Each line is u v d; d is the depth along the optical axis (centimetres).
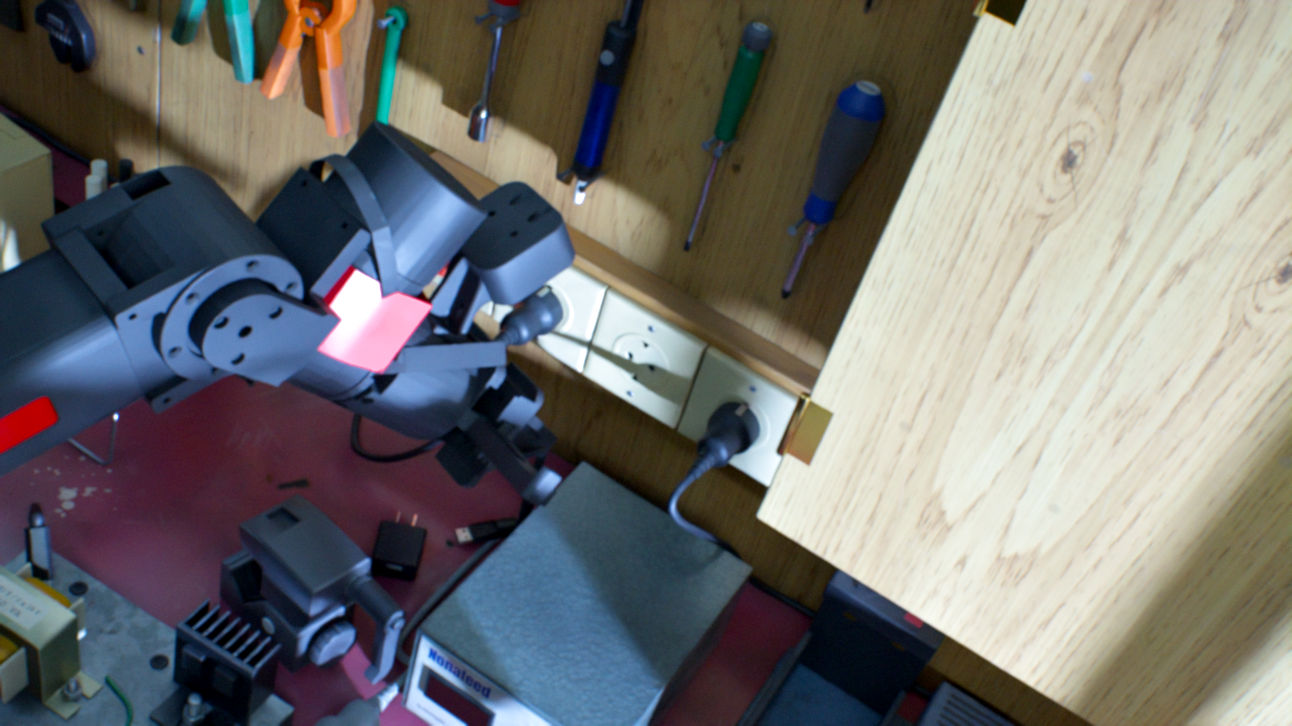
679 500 112.6
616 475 115.0
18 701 86.6
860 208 90.5
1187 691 68.6
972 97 59.1
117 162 128.5
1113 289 60.1
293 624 92.7
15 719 85.7
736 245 97.1
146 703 88.6
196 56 115.9
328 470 109.9
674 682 94.6
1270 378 58.5
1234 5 52.0
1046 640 71.6
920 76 83.8
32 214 114.6
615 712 88.6
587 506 100.8
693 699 102.4
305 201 57.0
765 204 94.1
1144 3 53.6
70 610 86.6
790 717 101.9
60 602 87.0
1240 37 52.4
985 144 59.8
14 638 83.8
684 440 109.0
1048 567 69.2
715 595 97.7
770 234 95.1
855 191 90.1
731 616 104.1
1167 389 61.1
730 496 109.5
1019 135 58.8
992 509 69.2
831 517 75.0
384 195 56.8
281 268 52.9
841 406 70.9
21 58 128.2
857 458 72.0
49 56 125.9
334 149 112.9
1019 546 69.5
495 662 89.2
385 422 64.3
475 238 64.1
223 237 51.7
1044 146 58.5
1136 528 65.5
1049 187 59.3
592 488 102.3
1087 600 69.0
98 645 90.7
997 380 65.4
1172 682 68.8
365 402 62.2
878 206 89.7
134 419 108.9
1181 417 61.5
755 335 99.8
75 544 99.2
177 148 123.1
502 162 104.4
